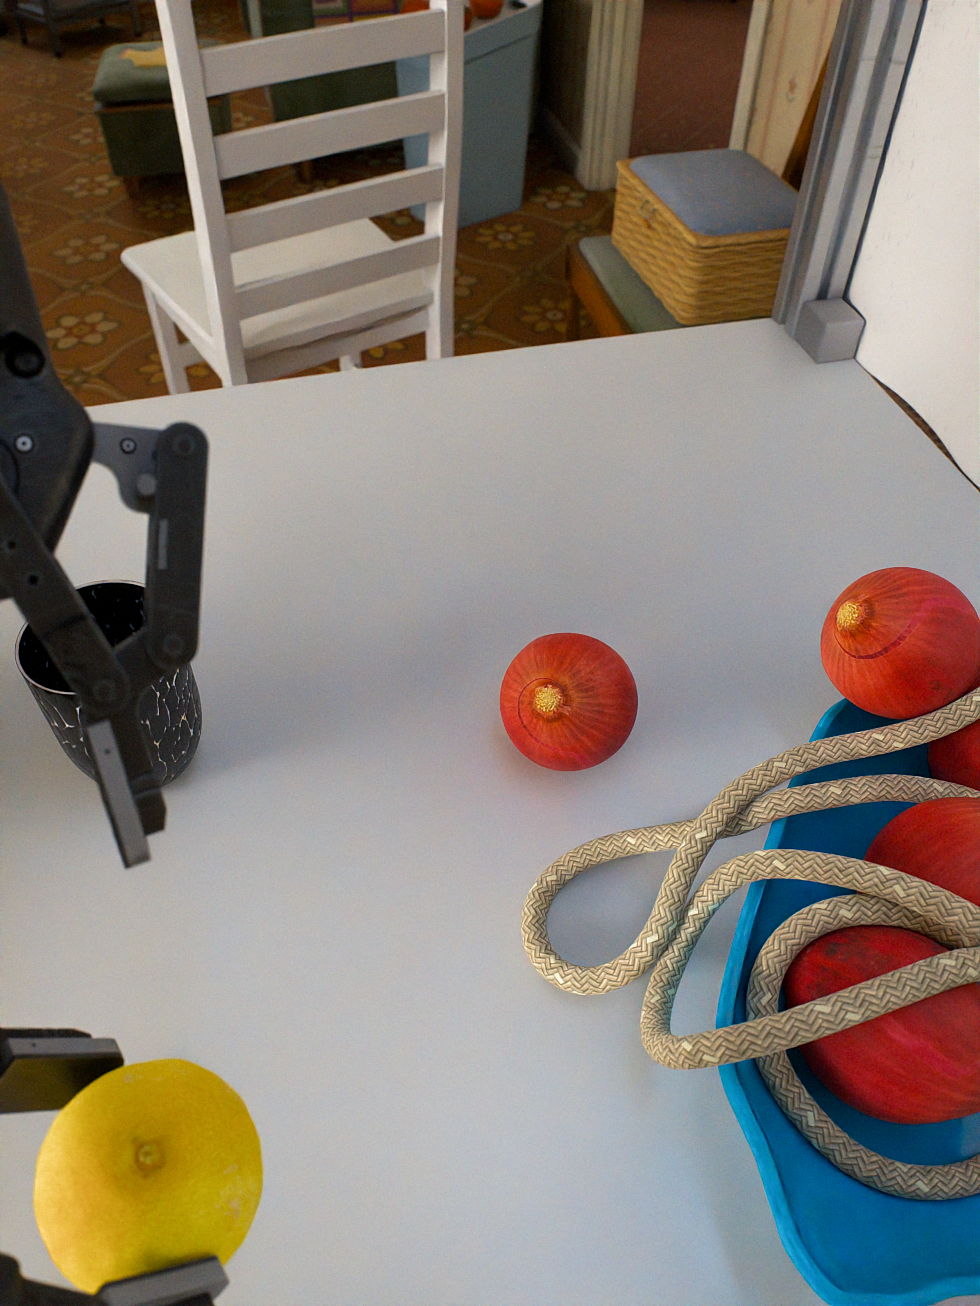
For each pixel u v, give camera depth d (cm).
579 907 46.1
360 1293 35.2
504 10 255.7
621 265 162.0
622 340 81.2
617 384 76.6
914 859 38.7
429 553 62.9
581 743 46.5
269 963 44.0
